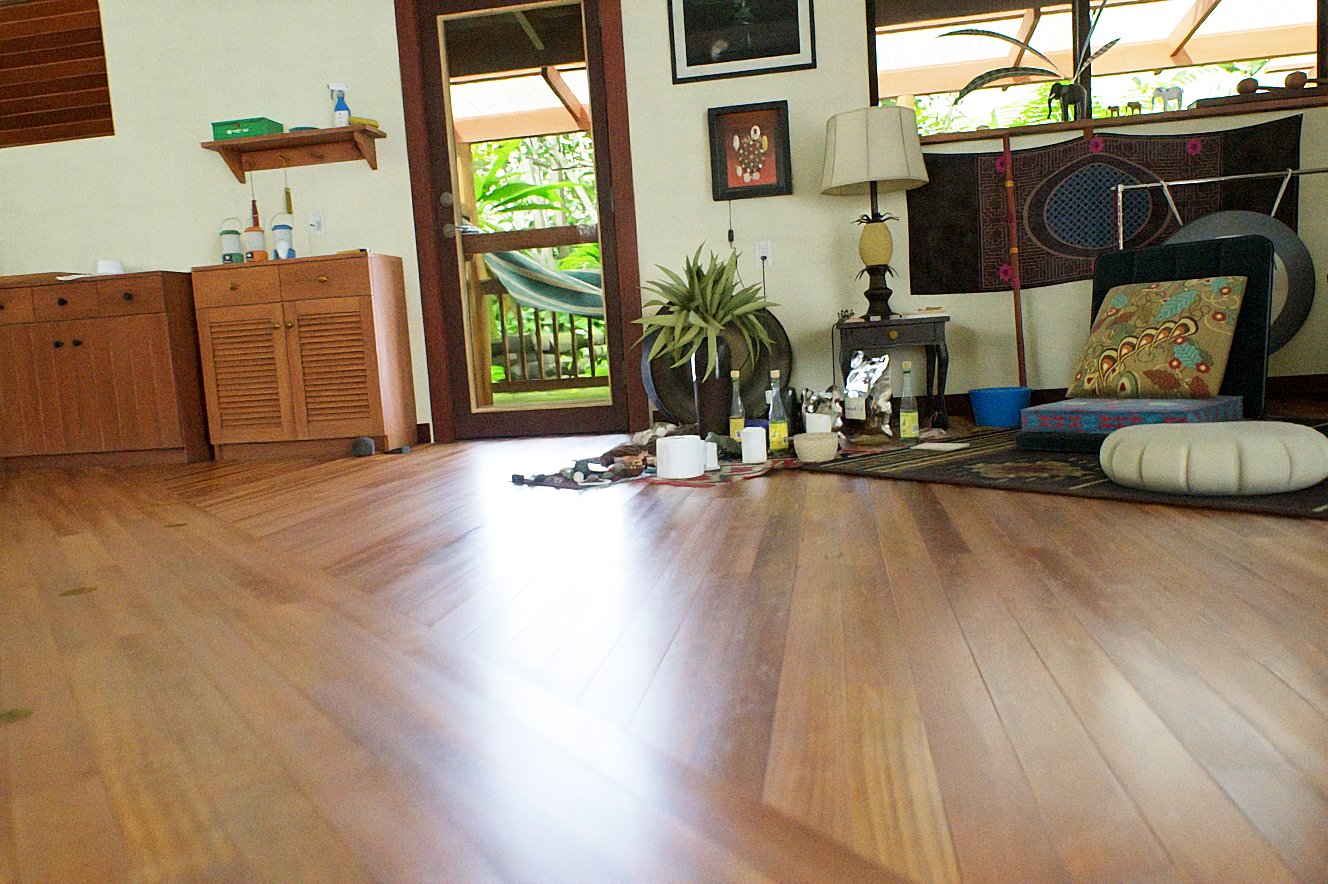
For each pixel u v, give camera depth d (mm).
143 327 4291
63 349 4370
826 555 1733
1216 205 3880
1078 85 3923
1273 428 2057
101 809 908
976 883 693
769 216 4188
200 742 1056
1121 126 3920
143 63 4596
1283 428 2054
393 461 3826
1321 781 806
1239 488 1947
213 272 4285
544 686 1158
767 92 4133
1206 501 1937
